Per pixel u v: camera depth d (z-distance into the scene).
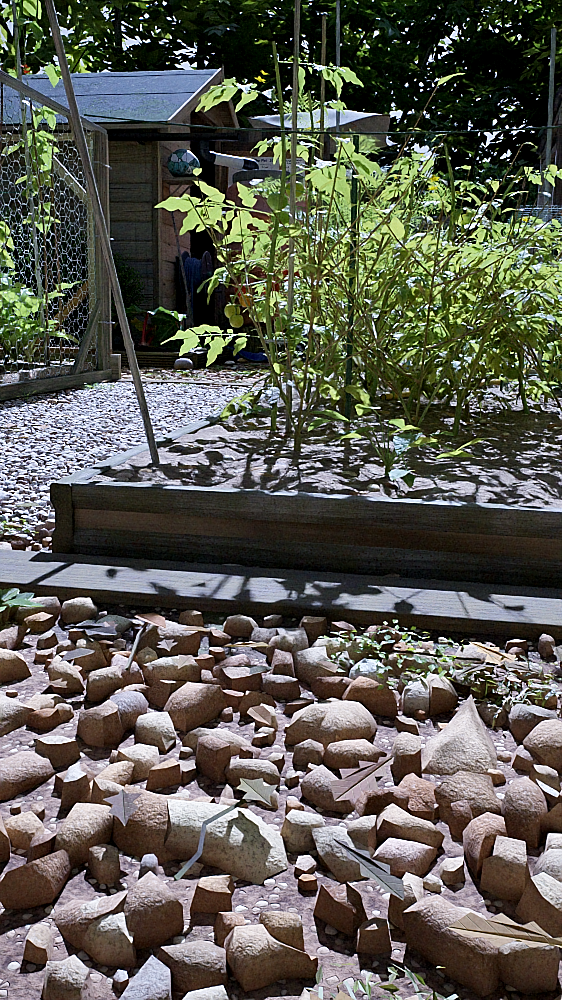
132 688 0.683
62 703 0.661
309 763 0.591
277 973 0.403
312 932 0.436
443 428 1.700
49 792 0.558
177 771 0.570
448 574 0.981
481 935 0.397
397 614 0.834
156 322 4.759
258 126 8.051
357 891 0.447
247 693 0.679
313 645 0.795
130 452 1.281
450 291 1.522
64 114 3.104
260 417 1.842
